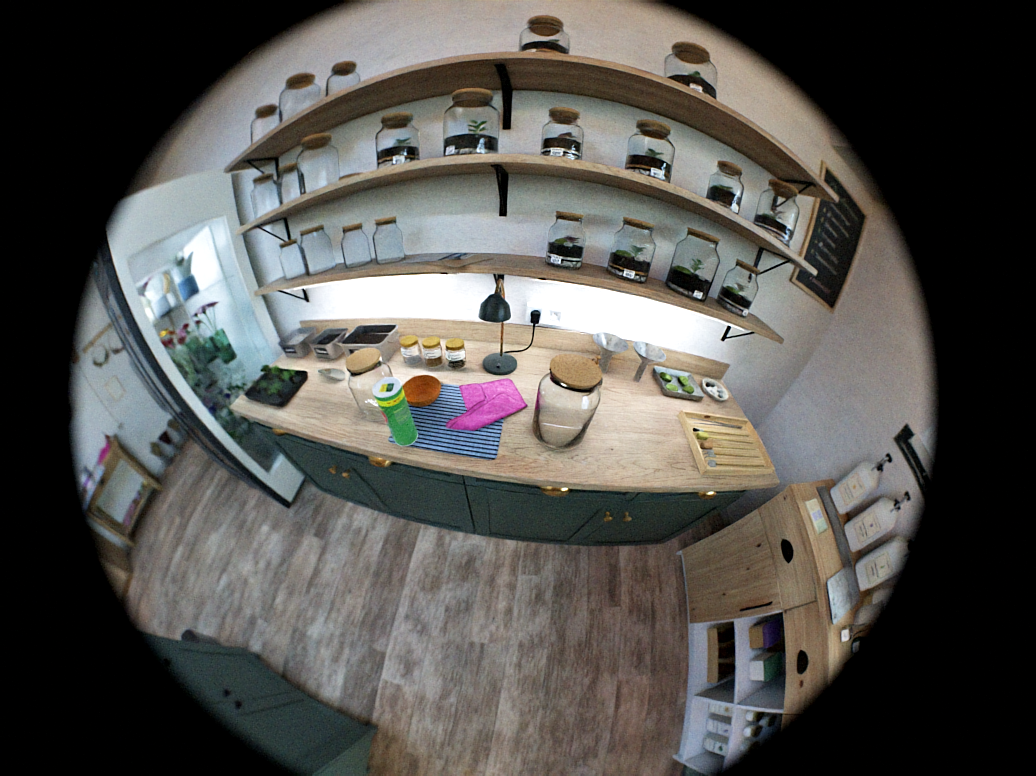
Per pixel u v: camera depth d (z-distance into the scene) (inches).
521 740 15.78
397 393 19.19
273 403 25.35
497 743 15.22
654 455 23.50
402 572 41.50
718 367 33.86
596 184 20.71
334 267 28.27
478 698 23.16
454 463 22.47
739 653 14.04
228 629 17.45
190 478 42.24
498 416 26.36
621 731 14.57
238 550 33.87
